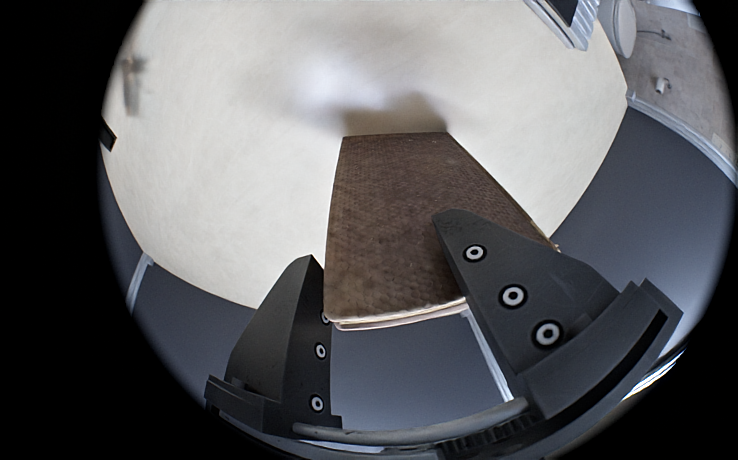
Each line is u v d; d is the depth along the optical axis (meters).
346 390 0.292
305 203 0.242
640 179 0.287
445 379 0.411
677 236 0.144
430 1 0.155
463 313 0.683
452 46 0.187
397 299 0.069
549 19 0.170
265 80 0.152
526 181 0.336
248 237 0.244
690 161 0.134
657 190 0.232
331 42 0.156
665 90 0.495
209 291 0.301
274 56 0.143
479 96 0.227
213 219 0.206
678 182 0.170
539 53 0.210
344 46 0.162
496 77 0.218
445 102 0.221
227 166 0.180
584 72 0.242
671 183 0.191
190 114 0.127
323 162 0.220
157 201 0.139
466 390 0.373
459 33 0.181
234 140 0.169
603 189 0.394
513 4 0.168
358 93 0.192
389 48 0.175
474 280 0.050
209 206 0.194
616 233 0.325
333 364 0.357
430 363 0.463
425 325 0.608
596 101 0.285
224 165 0.178
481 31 0.183
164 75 0.078
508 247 0.057
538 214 0.418
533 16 0.179
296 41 0.144
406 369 0.422
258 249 0.262
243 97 0.151
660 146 0.231
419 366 0.444
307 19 0.135
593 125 0.318
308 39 0.147
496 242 0.061
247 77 0.143
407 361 0.452
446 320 0.654
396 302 0.068
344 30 0.153
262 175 0.203
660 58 0.468
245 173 0.194
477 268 0.054
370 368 0.390
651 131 0.258
